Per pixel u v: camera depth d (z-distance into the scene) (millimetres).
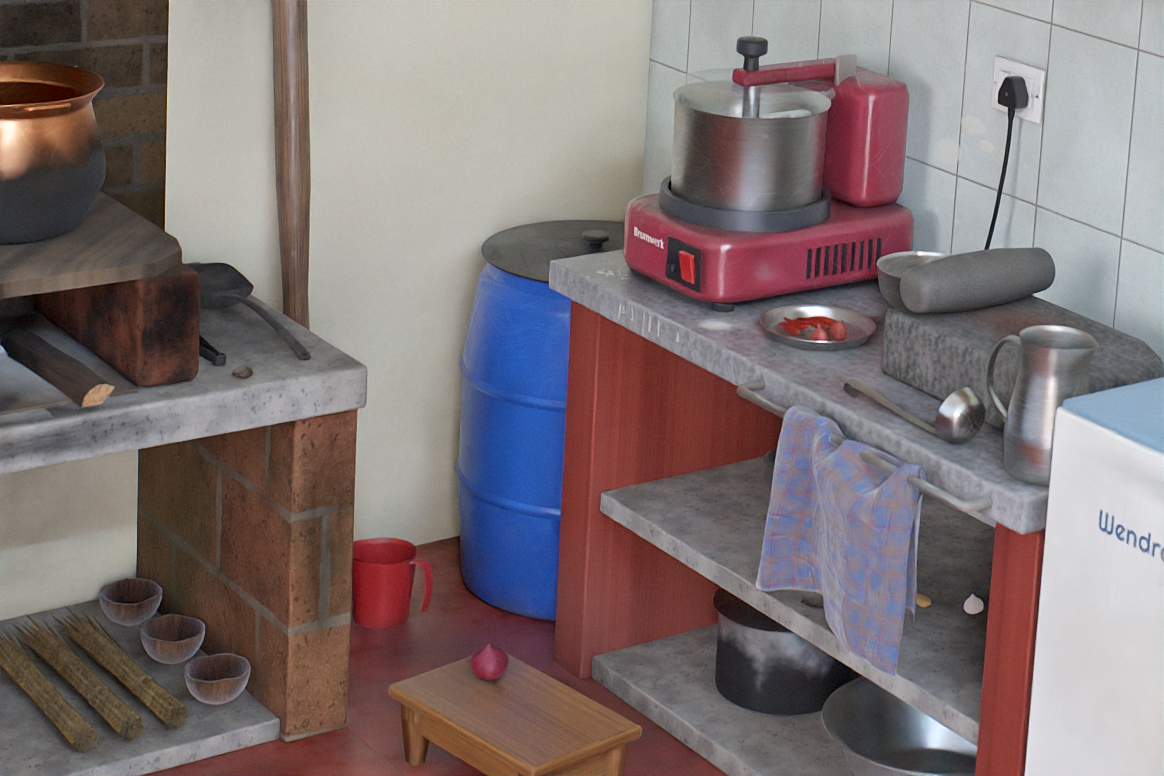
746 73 4252
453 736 4054
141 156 4441
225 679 4166
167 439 3897
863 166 4336
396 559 4679
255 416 3984
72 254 3859
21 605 4468
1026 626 3554
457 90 4828
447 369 4931
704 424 4528
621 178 5105
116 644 4316
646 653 4491
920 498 3604
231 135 4552
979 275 3887
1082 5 4134
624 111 5079
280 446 4110
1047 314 3935
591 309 4282
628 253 4295
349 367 4083
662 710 4306
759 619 4296
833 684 4332
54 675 4263
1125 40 4064
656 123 5088
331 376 4057
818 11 4664
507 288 4634
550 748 3947
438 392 4928
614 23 5024
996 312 3926
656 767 4183
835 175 4377
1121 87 4078
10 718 4111
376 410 4848
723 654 4338
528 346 4591
